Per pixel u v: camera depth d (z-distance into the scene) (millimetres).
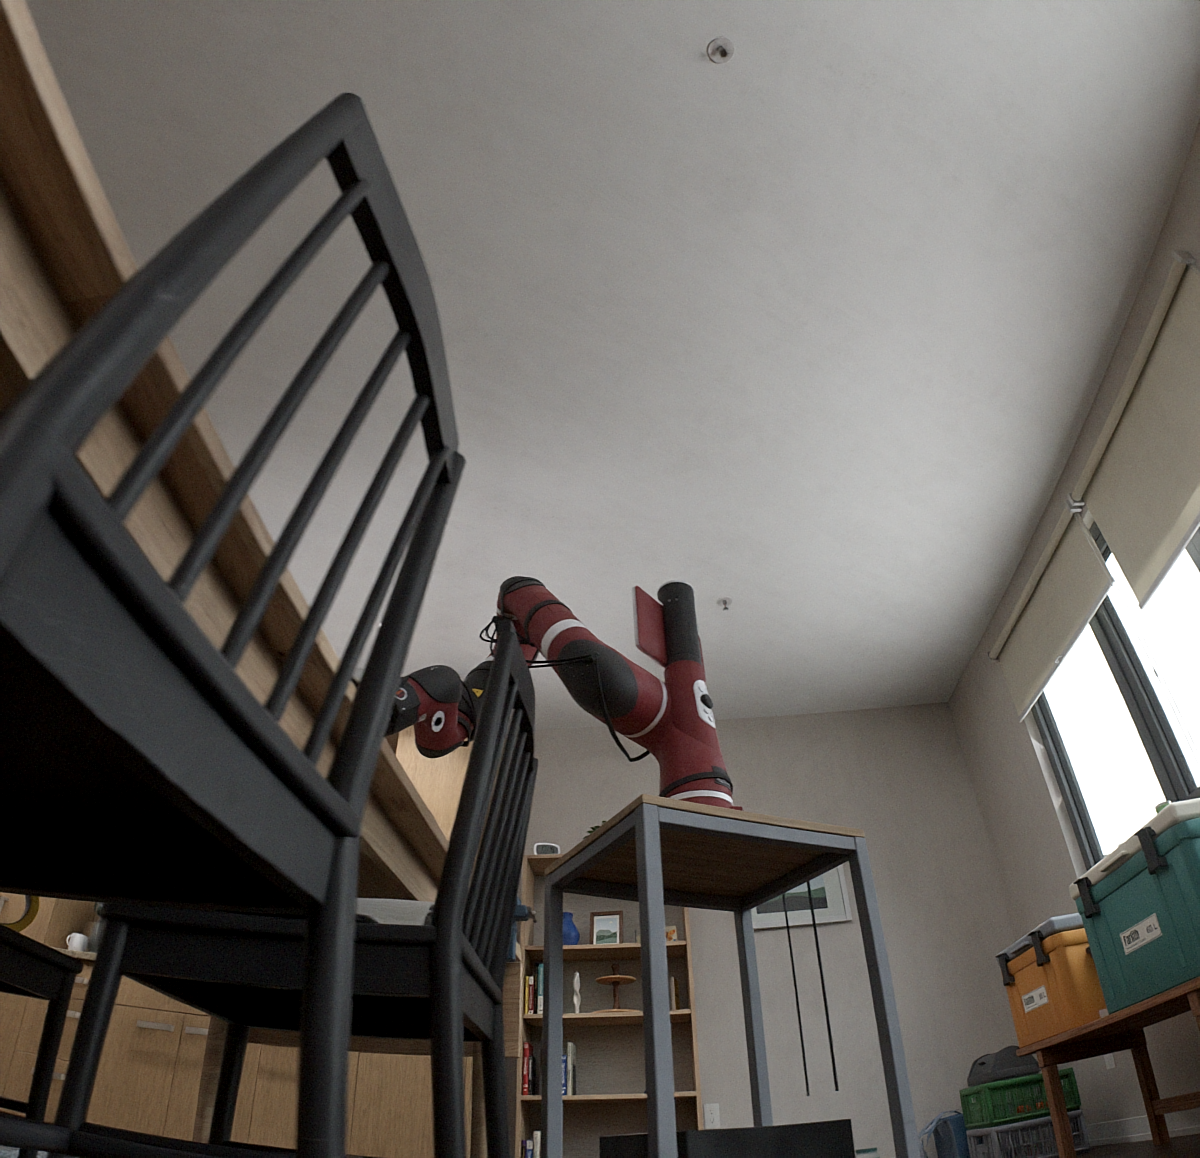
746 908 1489
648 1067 896
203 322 2470
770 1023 3388
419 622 3771
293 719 905
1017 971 2406
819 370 2668
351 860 529
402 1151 2613
